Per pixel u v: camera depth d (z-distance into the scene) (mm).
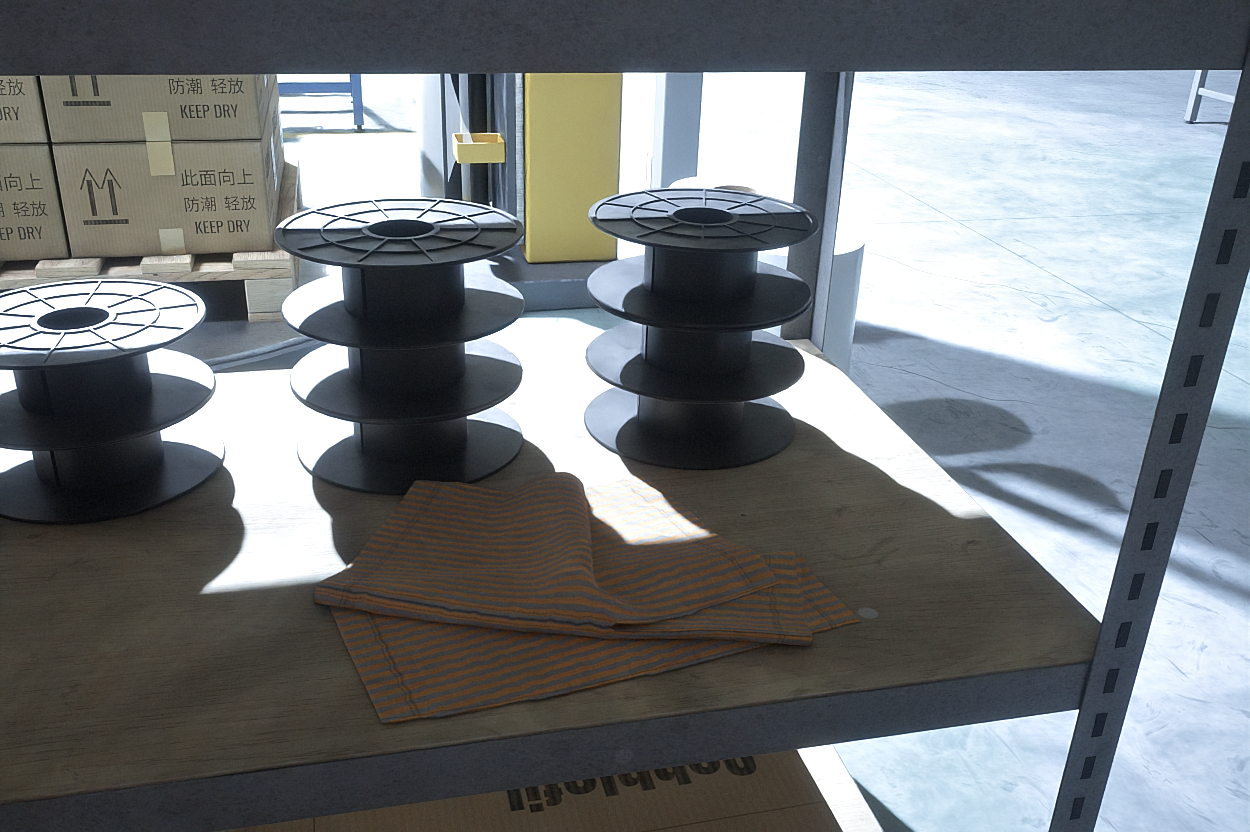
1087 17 571
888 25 549
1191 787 1406
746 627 768
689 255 961
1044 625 801
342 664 738
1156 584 747
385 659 741
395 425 968
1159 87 6541
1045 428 2334
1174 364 673
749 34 536
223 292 2691
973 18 558
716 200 1049
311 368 995
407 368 945
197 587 812
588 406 1101
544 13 511
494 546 865
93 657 737
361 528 892
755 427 1070
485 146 2817
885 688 736
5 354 845
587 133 2840
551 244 2941
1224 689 1582
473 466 983
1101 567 1859
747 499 952
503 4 506
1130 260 3426
